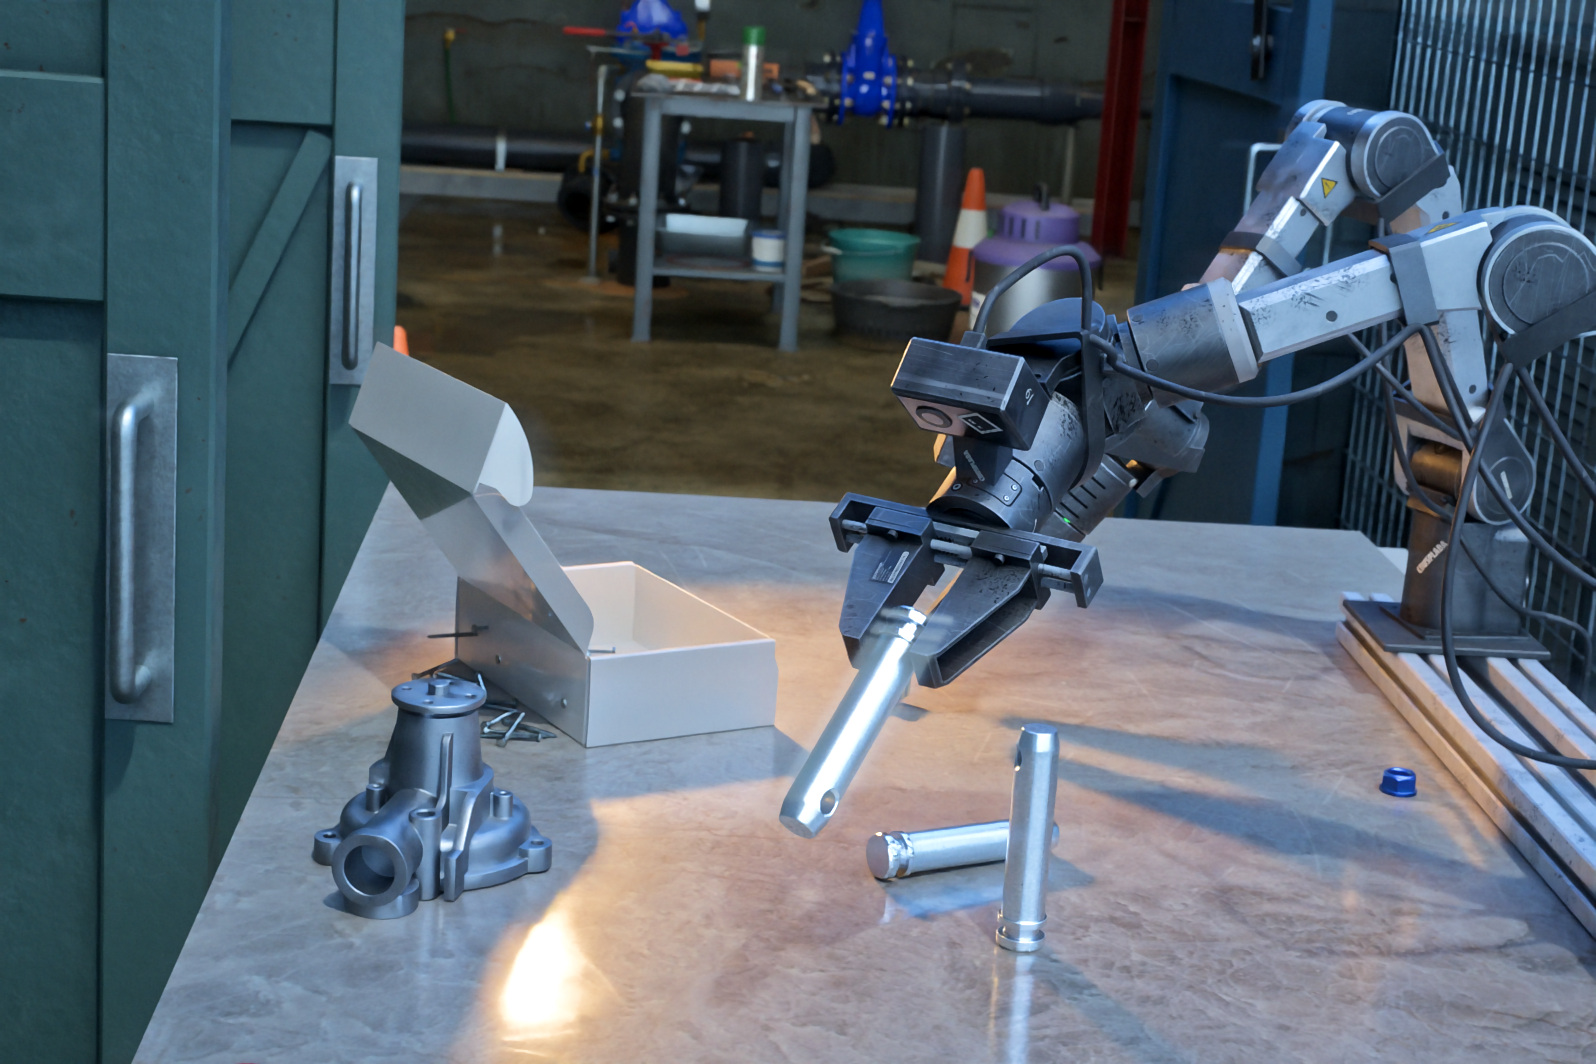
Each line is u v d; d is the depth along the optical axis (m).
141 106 1.649
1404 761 1.911
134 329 1.682
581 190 9.882
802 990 1.450
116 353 1.686
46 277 1.675
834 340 8.084
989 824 1.651
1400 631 2.076
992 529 1.397
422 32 10.983
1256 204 1.929
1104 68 11.160
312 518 2.901
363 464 2.876
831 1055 1.373
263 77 2.762
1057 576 1.374
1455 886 1.674
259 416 2.866
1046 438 1.426
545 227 10.051
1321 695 2.056
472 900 1.541
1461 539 2.042
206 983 1.407
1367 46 4.626
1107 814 1.759
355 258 2.769
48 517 1.730
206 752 1.750
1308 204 1.903
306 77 2.768
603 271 9.097
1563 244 1.397
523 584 1.804
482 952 1.470
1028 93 10.300
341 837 1.582
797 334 8.142
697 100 7.685
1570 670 3.587
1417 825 1.780
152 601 1.722
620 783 1.752
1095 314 1.464
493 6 10.972
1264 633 2.218
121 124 1.652
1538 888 1.681
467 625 1.971
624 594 2.051
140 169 1.659
